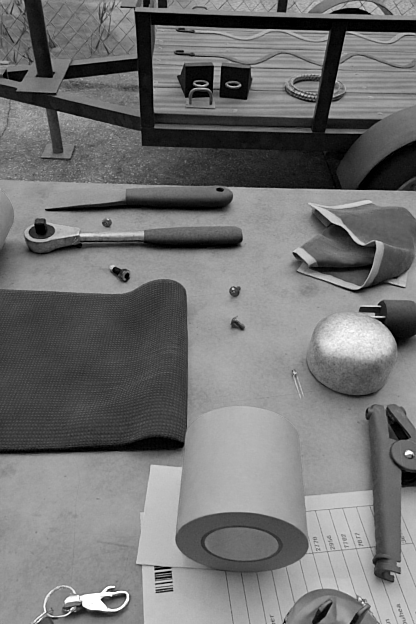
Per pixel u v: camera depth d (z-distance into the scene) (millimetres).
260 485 258
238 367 399
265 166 2250
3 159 2206
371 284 467
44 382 375
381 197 583
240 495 253
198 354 407
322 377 385
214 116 1643
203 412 368
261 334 425
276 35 2216
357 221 509
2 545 300
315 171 2233
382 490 315
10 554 296
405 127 1532
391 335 384
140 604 280
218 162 2261
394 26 1471
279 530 257
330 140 1666
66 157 2225
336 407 376
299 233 529
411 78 1910
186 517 260
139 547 299
